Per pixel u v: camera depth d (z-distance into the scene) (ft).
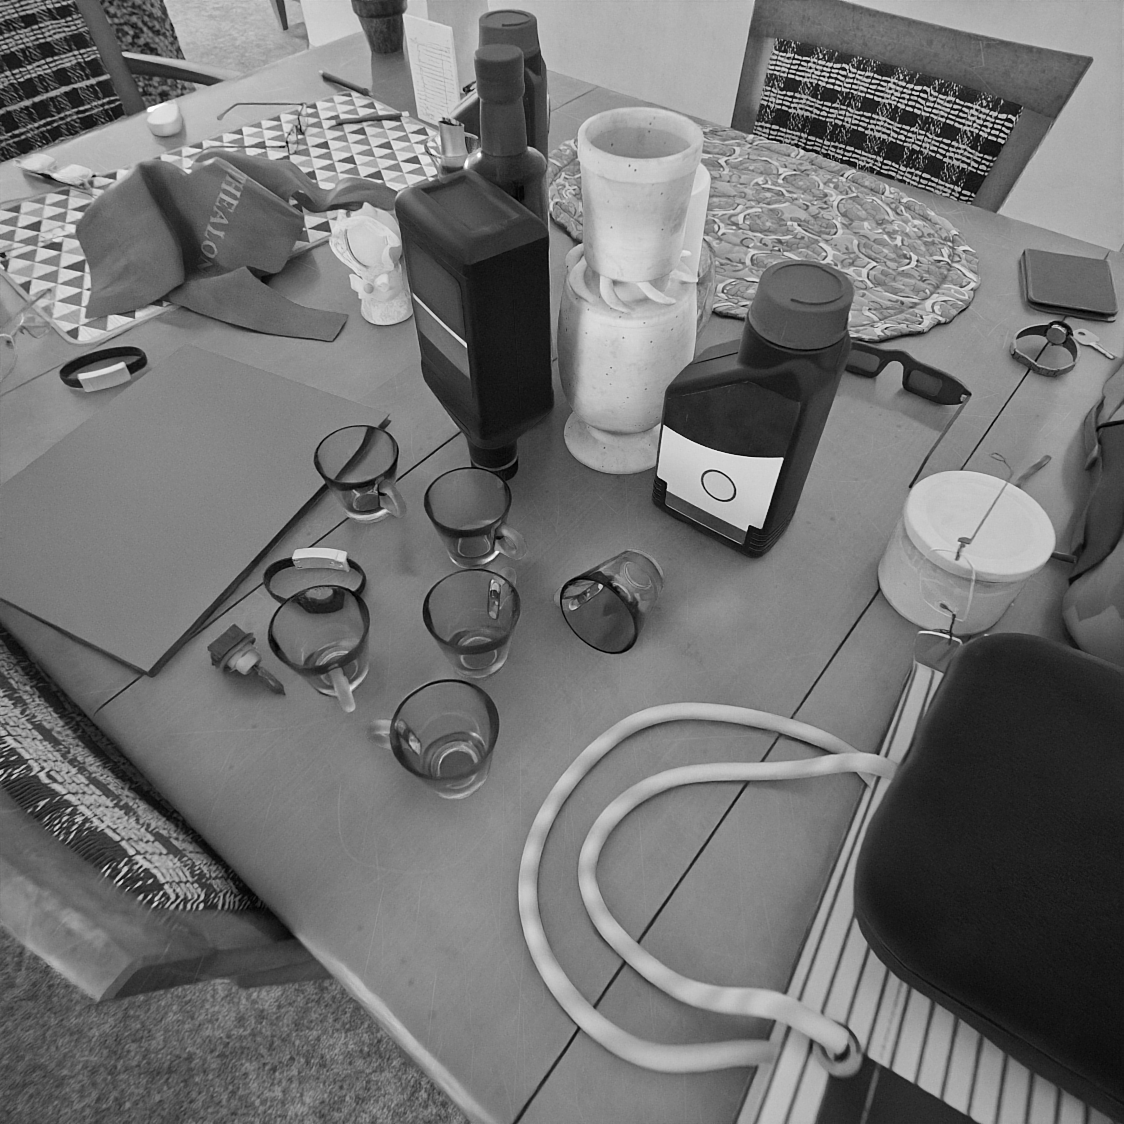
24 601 1.879
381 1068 3.362
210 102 3.761
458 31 3.624
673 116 1.680
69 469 2.159
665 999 1.380
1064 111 5.261
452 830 1.566
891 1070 1.145
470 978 1.400
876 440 2.284
